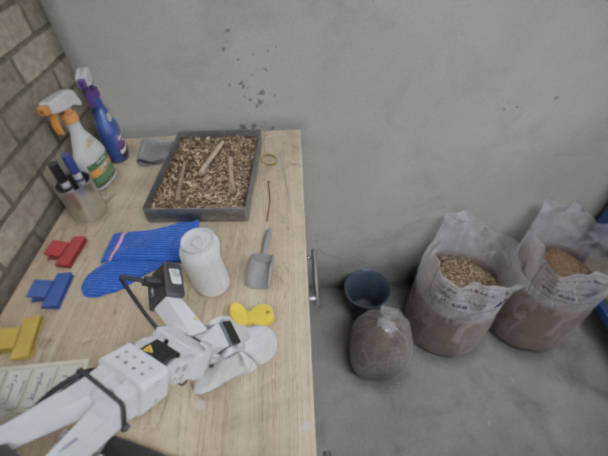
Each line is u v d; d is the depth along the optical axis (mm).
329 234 1368
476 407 1249
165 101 970
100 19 821
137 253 699
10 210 689
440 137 1080
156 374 302
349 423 1229
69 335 598
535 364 1344
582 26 865
